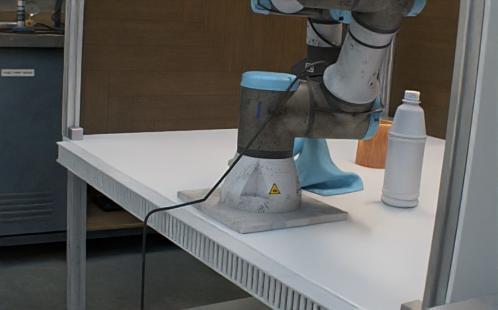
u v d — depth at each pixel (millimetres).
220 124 1844
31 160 2584
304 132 1096
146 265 2811
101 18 1609
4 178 2547
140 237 3140
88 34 1600
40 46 2480
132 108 1700
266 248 957
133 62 1676
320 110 1073
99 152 1472
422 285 855
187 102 1778
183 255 2957
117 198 1278
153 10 1675
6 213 2575
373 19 960
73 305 1672
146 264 2822
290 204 1093
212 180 1307
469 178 645
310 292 823
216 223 1052
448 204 674
